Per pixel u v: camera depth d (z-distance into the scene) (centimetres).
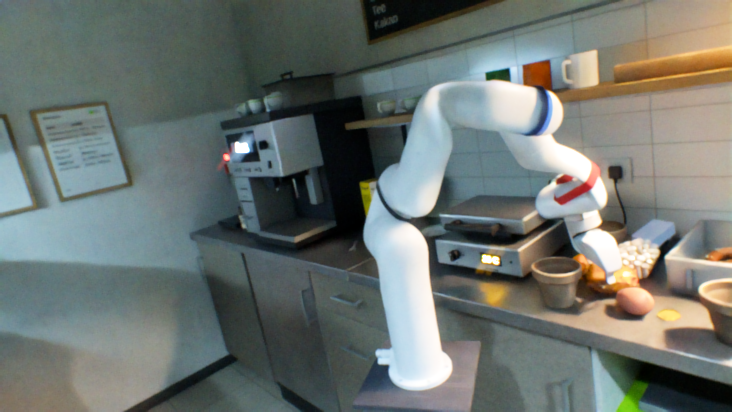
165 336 260.9
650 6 123.1
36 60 216.0
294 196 221.0
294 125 184.6
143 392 253.7
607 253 98.8
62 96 223.5
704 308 96.5
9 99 209.6
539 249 128.7
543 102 78.6
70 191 225.2
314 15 226.1
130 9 243.0
